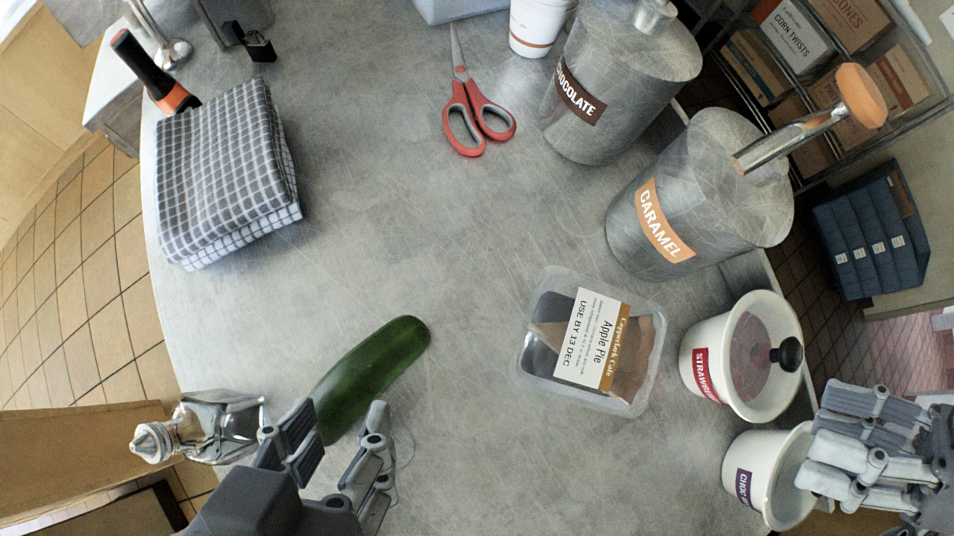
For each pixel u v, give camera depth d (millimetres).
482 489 308
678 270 313
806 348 1417
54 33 465
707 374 295
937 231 894
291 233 331
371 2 403
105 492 811
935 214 882
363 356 276
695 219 238
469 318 338
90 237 1049
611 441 332
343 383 267
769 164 193
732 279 370
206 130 276
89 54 726
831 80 1019
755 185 215
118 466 626
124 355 1001
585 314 292
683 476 333
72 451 462
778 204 220
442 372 326
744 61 1435
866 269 1190
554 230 366
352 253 336
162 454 153
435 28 403
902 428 1238
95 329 985
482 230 356
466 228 355
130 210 1114
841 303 1518
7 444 226
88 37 260
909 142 909
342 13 394
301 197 339
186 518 914
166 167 254
